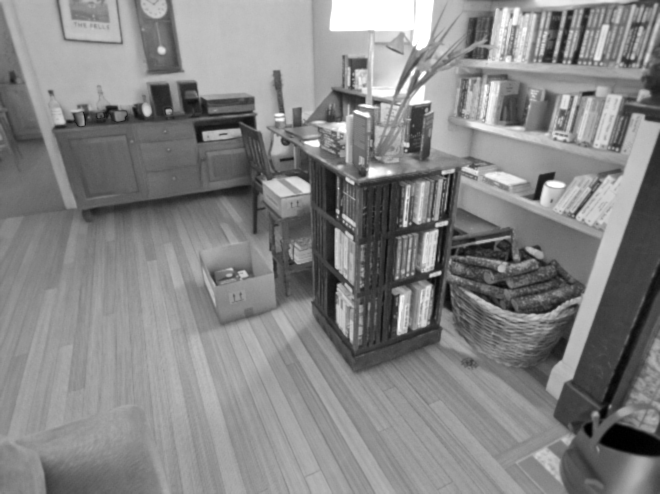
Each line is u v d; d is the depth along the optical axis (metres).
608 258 1.450
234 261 2.613
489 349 1.958
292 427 1.640
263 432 1.620
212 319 2.273
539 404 1.731
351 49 3.464
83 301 2.441
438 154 1.733
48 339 2.134
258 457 1.524
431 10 1.993
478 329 1.963
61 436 0.739
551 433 1.604
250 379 1.872
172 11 3.401
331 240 1.899
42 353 2.040
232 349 2.053
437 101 2.222
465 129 2.383
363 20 1.909
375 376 1.881
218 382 1.857
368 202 1.531
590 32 1.554
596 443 1.266
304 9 3.937
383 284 1.751
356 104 3.138
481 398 1.762
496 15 1.915
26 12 3.109
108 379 1.880
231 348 2.060
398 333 1.930
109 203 3.479
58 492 0.702
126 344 2.094
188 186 3.701
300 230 3.309
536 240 2.164
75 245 3.104
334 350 2.040
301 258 2.476
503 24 1.892
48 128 3.447
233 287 2.171
